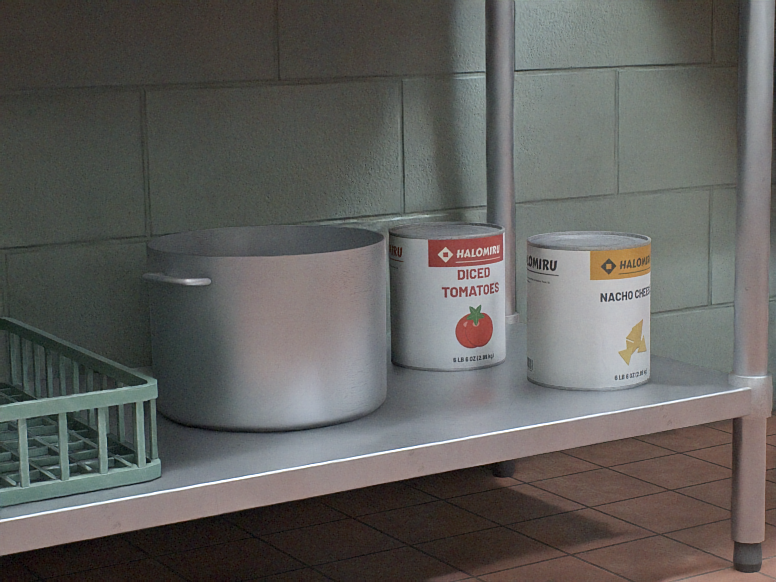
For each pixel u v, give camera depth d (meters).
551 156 2.572
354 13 2.355
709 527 2.249
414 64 2.419
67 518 1.566
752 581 2.033
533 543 2.194
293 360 1.819
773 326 2.871
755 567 2.063
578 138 2.595
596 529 2.249
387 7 2.382
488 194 2.448
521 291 2.575
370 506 2.375
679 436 2.738
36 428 1.832
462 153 2.483
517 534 2.233
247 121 2.288
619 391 2.007
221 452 1.756
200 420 1.847
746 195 1.986
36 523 1.550
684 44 2.683
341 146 2.372
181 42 2.222
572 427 1.876
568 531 2.242
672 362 2.170
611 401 1.956
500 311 2.168
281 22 2.296
